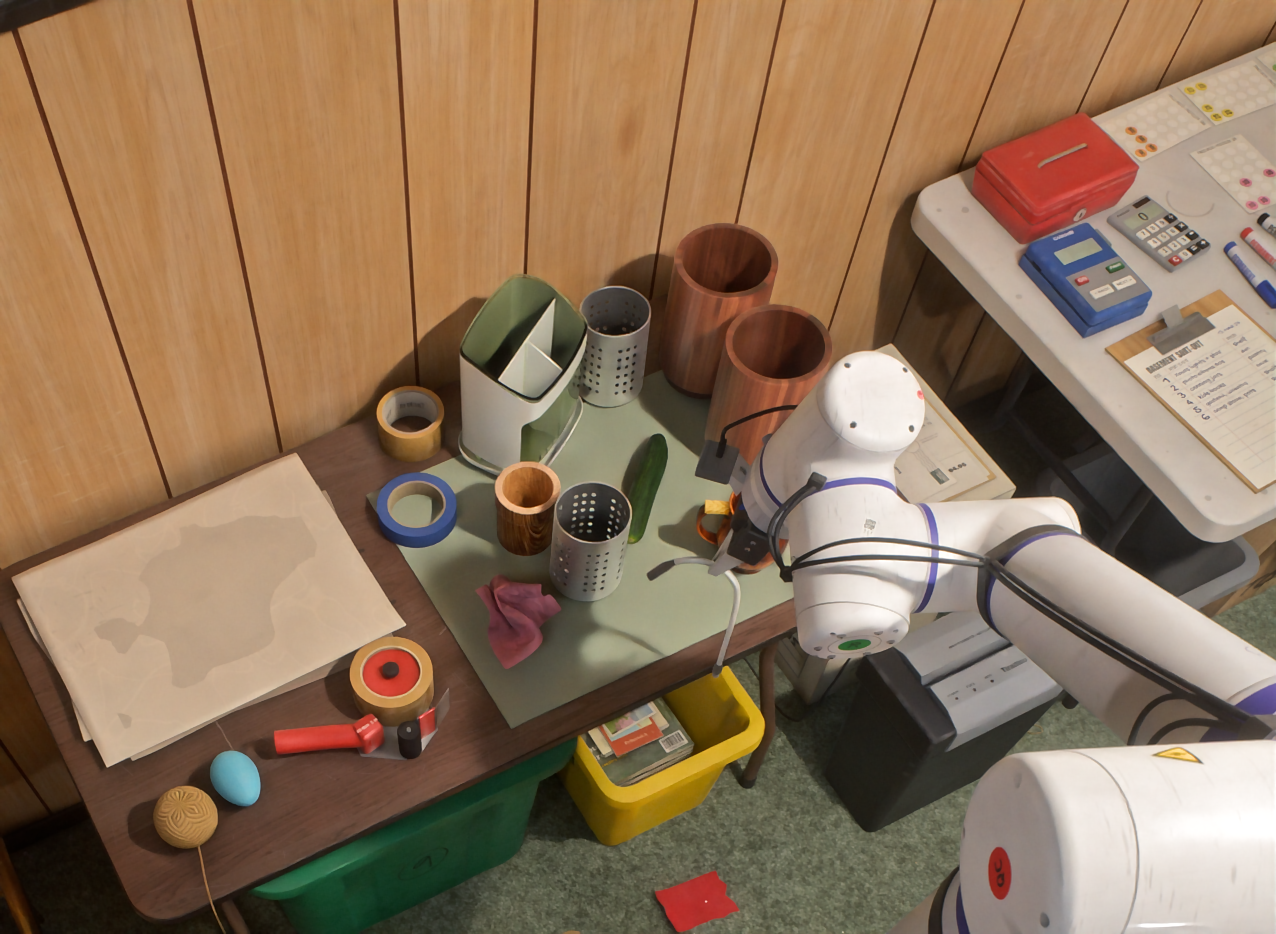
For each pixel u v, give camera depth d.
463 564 1.767
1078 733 2.494
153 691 1.683
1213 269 1.952
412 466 1.835
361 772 1.651
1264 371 1.872
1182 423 1.841
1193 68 2.134
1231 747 0.678
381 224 1.621
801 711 2.522
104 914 2.383
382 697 1.631
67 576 1.752
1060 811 0.647
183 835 1.561
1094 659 0.930
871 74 1.801
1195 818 0.642
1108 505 2.546
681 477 1.817
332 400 1.839
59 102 1.305
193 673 1.692
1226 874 0.639
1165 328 1.903
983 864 0.726
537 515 1.685
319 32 1.372
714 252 1.772
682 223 1.872
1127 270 1.897
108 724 1.663
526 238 1.758
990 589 1.097
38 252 1.432
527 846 2.422
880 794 2.286
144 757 1.664
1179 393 1.859
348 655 1.712
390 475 1.830
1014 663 2.076
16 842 2.405
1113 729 0.923
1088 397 1.877
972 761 2.290
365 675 1.650
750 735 2.163
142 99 1.342
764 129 1.793
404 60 1.446
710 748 2.155
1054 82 1.998
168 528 1.780
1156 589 0.949
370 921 2.342
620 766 2.350
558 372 1.707
